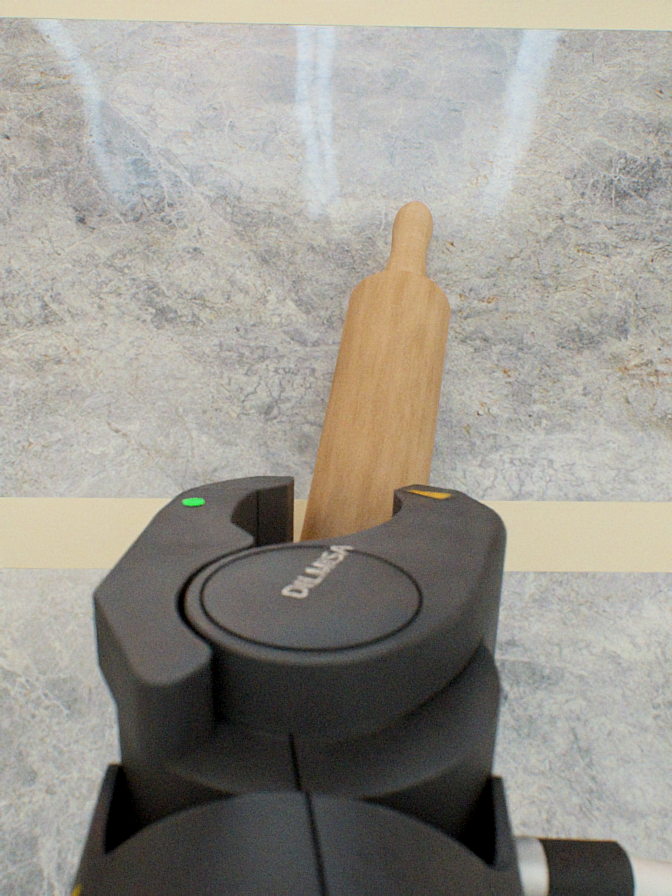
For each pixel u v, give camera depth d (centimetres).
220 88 36.1
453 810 9.7
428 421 24.1
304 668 9.4
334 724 9.7
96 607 10.8
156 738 9.1
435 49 37.6
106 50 37.2
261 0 39.1
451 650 10.9
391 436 22.9
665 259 31.6
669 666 23.9
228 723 10.1
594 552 25.6
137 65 36.7
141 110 35.3
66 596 24.7
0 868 21.1
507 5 39.2
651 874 12.0
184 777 9.1
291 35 37.9
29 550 25.4
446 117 35.4
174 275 30.8
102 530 25.7
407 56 37.3
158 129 34.7
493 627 14.0
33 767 22.3
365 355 24.5
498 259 31.5
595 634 24.4
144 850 8.0
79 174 33.3
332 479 22.7
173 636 9.9
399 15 38.7
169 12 38.6
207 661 9.4
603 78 36.7
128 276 30.8
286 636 10.0
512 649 24.1
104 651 10.7
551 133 35.0
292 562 12.5
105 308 30.0
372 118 35.3
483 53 37.5
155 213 32.4
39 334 29.4
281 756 9.4
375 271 31.1
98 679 23.5
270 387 28.5
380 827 7.9
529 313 30.2
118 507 26.1
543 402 28.3
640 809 22.0
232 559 12.5
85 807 21.9
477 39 38.0
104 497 26.3
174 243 31.6
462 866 8.0
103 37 37.6
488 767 10.5
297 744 9.7
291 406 28.1
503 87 36.4
